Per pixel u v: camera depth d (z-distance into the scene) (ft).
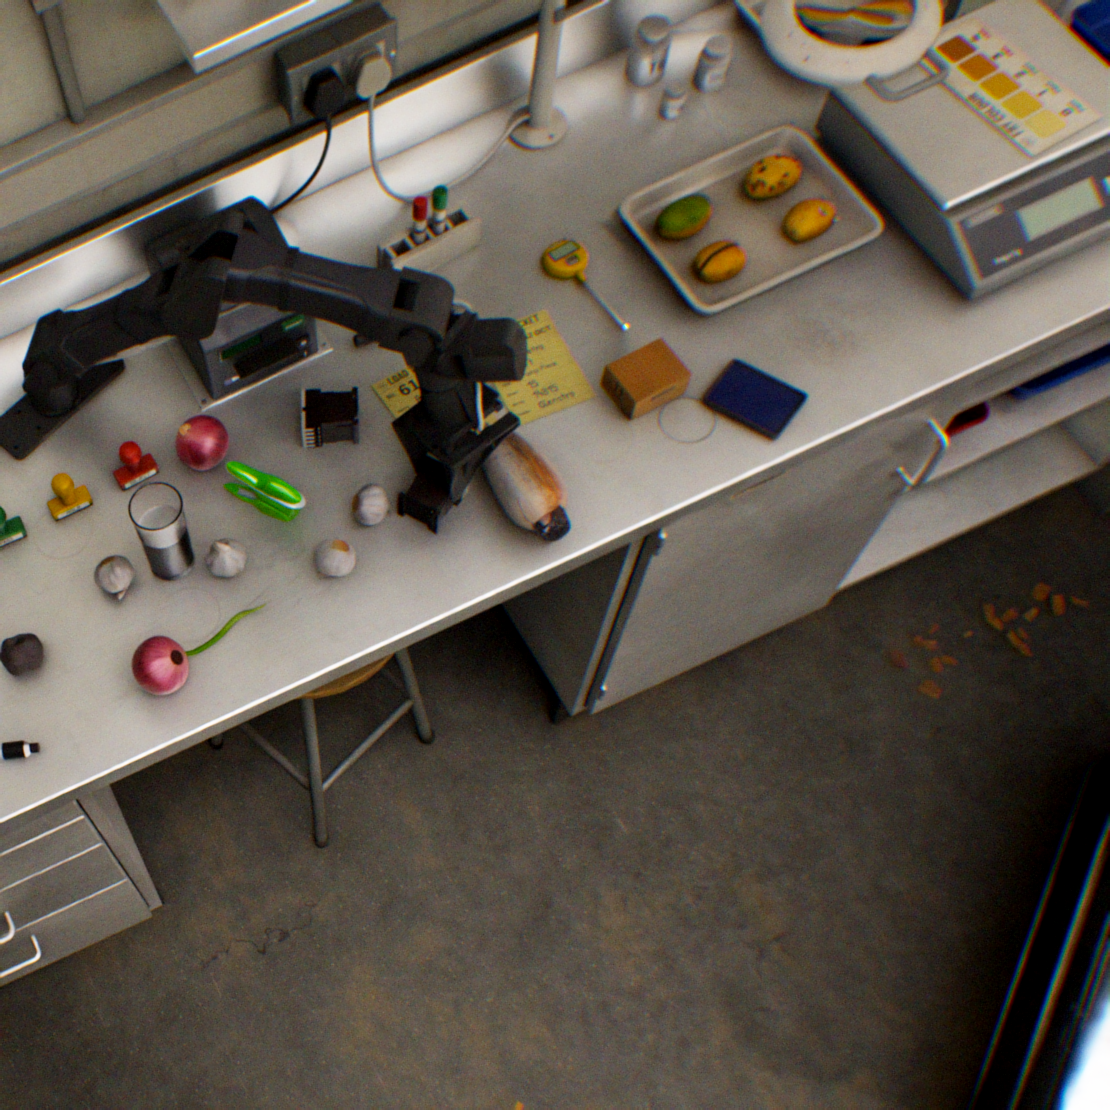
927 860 7.349
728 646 7.436
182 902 8.079
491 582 5.288
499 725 8.106
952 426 6.900
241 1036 7.718
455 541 5.383
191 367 5.925
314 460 5.646
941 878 7.301
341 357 5.810
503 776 7.985
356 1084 7.498
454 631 8.386
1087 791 7.194
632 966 7.446
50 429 5.921
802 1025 7.165
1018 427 6.839
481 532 5.376
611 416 5.456
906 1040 7.039
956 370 5.240
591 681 7.229
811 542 6.482
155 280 5.071
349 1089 7.496
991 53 5.373
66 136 5.362
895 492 6.339
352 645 5.303
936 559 7.962
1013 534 7.927
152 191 5.927
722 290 5.561
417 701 7.556
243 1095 7.594
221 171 5.900
